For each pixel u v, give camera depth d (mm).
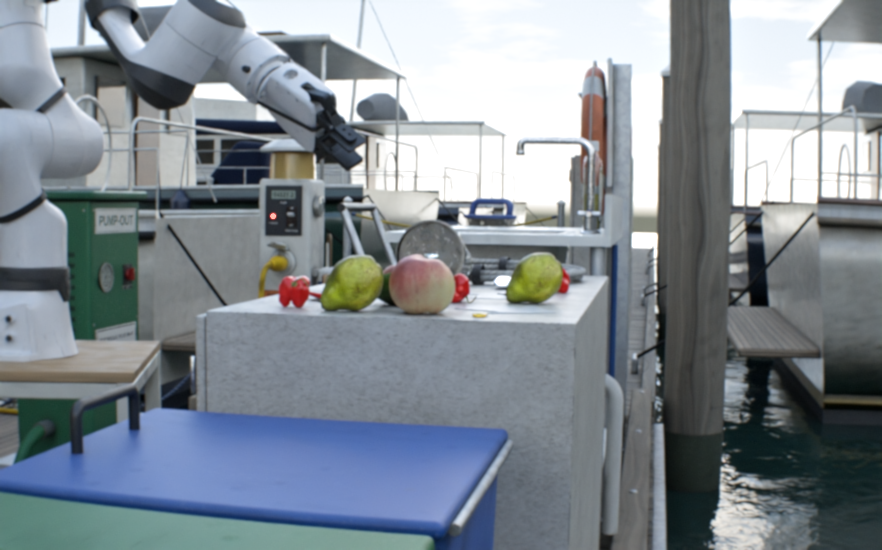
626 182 4313
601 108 4105
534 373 1392
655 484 3965
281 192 4962
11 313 1662
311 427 1314
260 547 840
